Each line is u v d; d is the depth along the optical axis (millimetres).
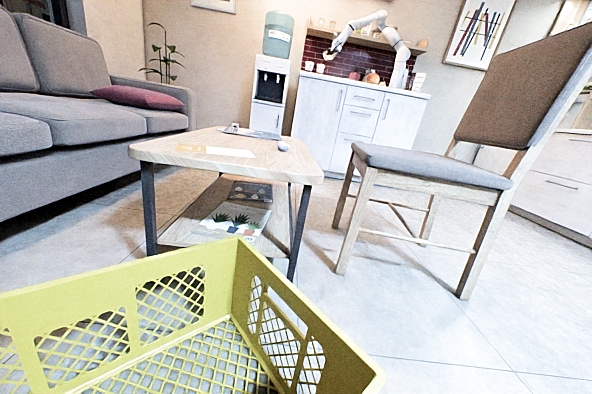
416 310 786
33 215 931
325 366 380
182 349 540
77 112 844
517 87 772
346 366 346
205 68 2392
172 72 2405
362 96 2018
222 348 549
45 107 790
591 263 1407
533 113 683
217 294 583
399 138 2146
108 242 852
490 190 739
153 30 2274
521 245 1492
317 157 2208
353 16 2237
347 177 1171
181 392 462
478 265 822
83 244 820
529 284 1062
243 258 551
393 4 2204
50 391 405
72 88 1273
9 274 653
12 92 1025
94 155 924
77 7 1639
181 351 535
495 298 921
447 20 2250
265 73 2052
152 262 440
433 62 2377
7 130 603
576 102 2153
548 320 850
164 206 1186
